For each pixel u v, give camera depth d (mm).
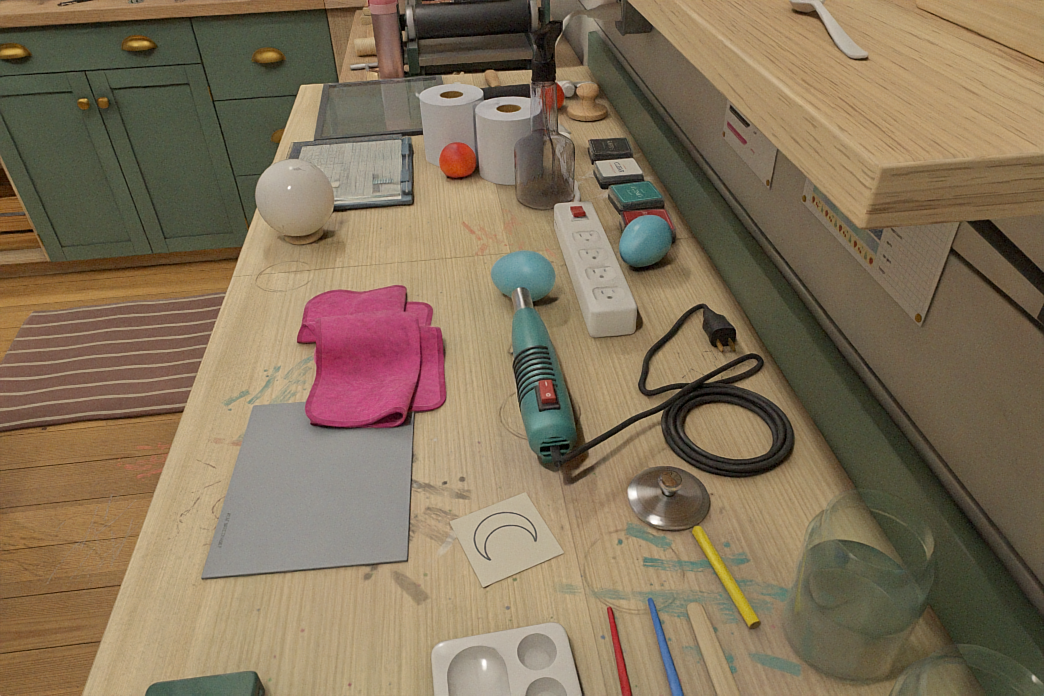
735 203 886
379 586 566
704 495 619
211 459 679
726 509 615
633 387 742
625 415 710
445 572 574
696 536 586
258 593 564
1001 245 376
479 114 1084
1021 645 450
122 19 2154
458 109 1124
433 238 997
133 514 1790
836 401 647
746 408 710
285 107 2383
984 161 211
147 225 2567
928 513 530
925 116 234
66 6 2166
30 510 1810
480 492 638
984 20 297
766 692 492
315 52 2294
